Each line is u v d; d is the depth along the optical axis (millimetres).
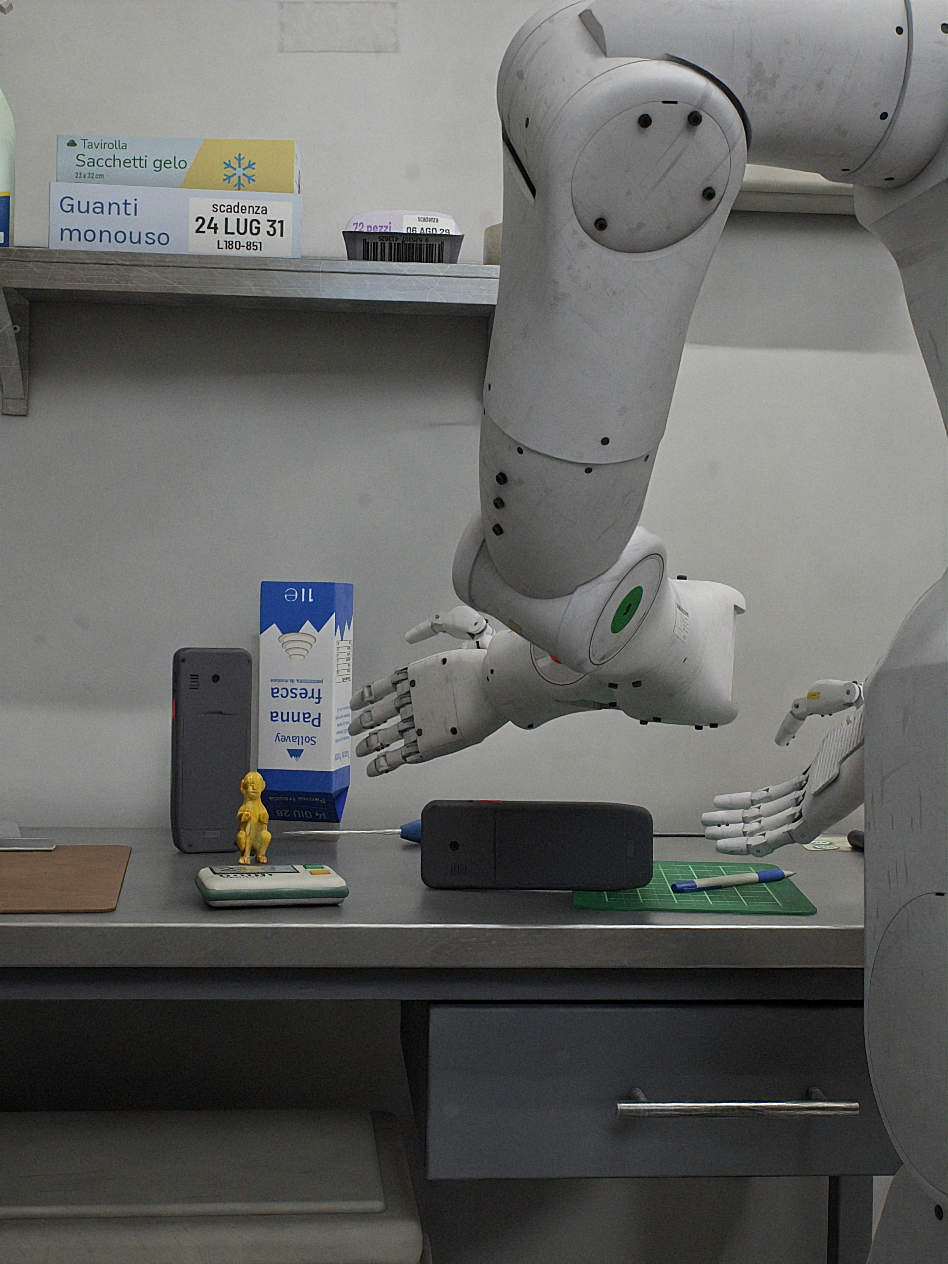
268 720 1567
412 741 1380
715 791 1734
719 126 767
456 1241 1718
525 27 816
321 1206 1303
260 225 1517
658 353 827
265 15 1684
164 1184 1337
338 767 1583
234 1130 1477
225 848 1506
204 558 1686
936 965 791
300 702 1562
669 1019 1235
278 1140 1452
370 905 1258
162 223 1507
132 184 1541
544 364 825
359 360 1697
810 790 1264
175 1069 1691
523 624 959
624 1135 1233
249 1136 1461
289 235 1520
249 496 1689
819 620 1741
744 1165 1241
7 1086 1677
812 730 1742
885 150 799
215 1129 1478
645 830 1318
